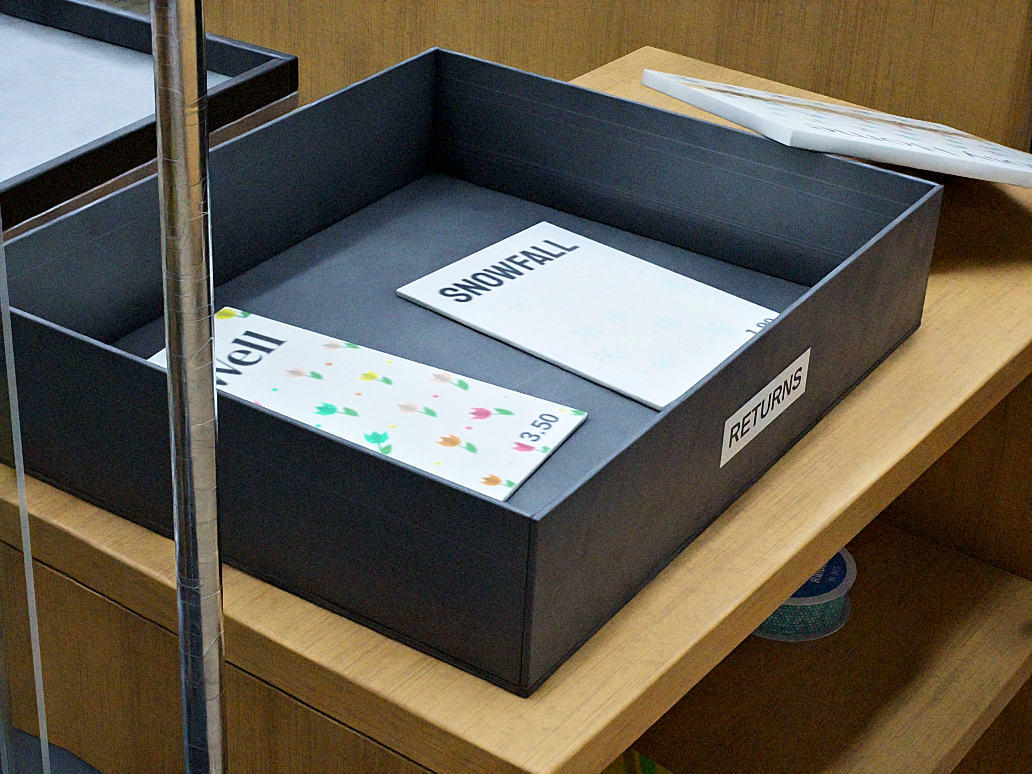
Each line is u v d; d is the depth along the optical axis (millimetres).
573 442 769
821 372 782
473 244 923
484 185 981
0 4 1323
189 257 459
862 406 813
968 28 1230
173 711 709
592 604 655
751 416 728
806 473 764
